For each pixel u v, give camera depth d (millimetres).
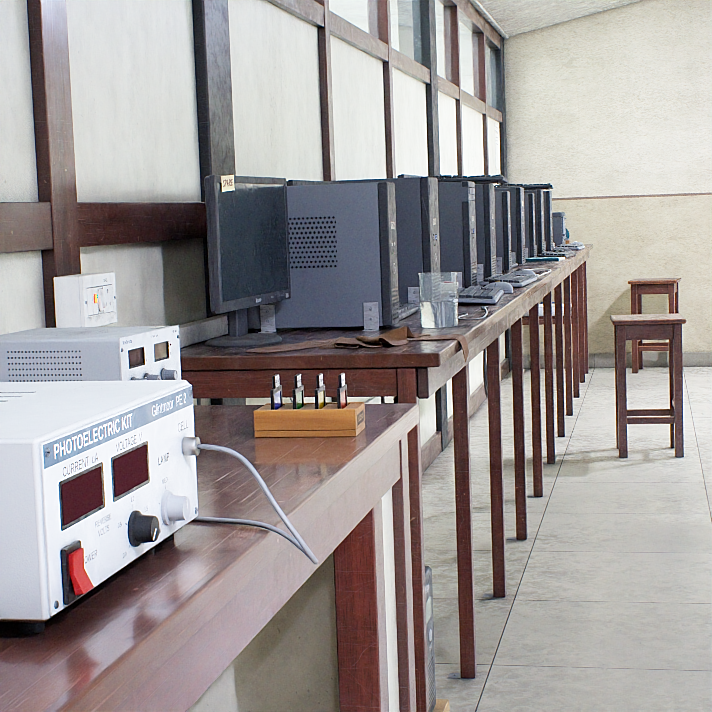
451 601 4175
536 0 8615
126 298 2808
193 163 3232
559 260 6901
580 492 5691
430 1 6592
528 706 3273
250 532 1246
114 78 2763
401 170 5921
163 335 1918
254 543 1208
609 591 4220
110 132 2739
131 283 2836
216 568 1122
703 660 3556
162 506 1151
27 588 938
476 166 8464
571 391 7761
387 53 5523
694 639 3729
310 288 3246
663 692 3334
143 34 2926
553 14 9352
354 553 1819
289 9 4045
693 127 9709
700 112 9690
